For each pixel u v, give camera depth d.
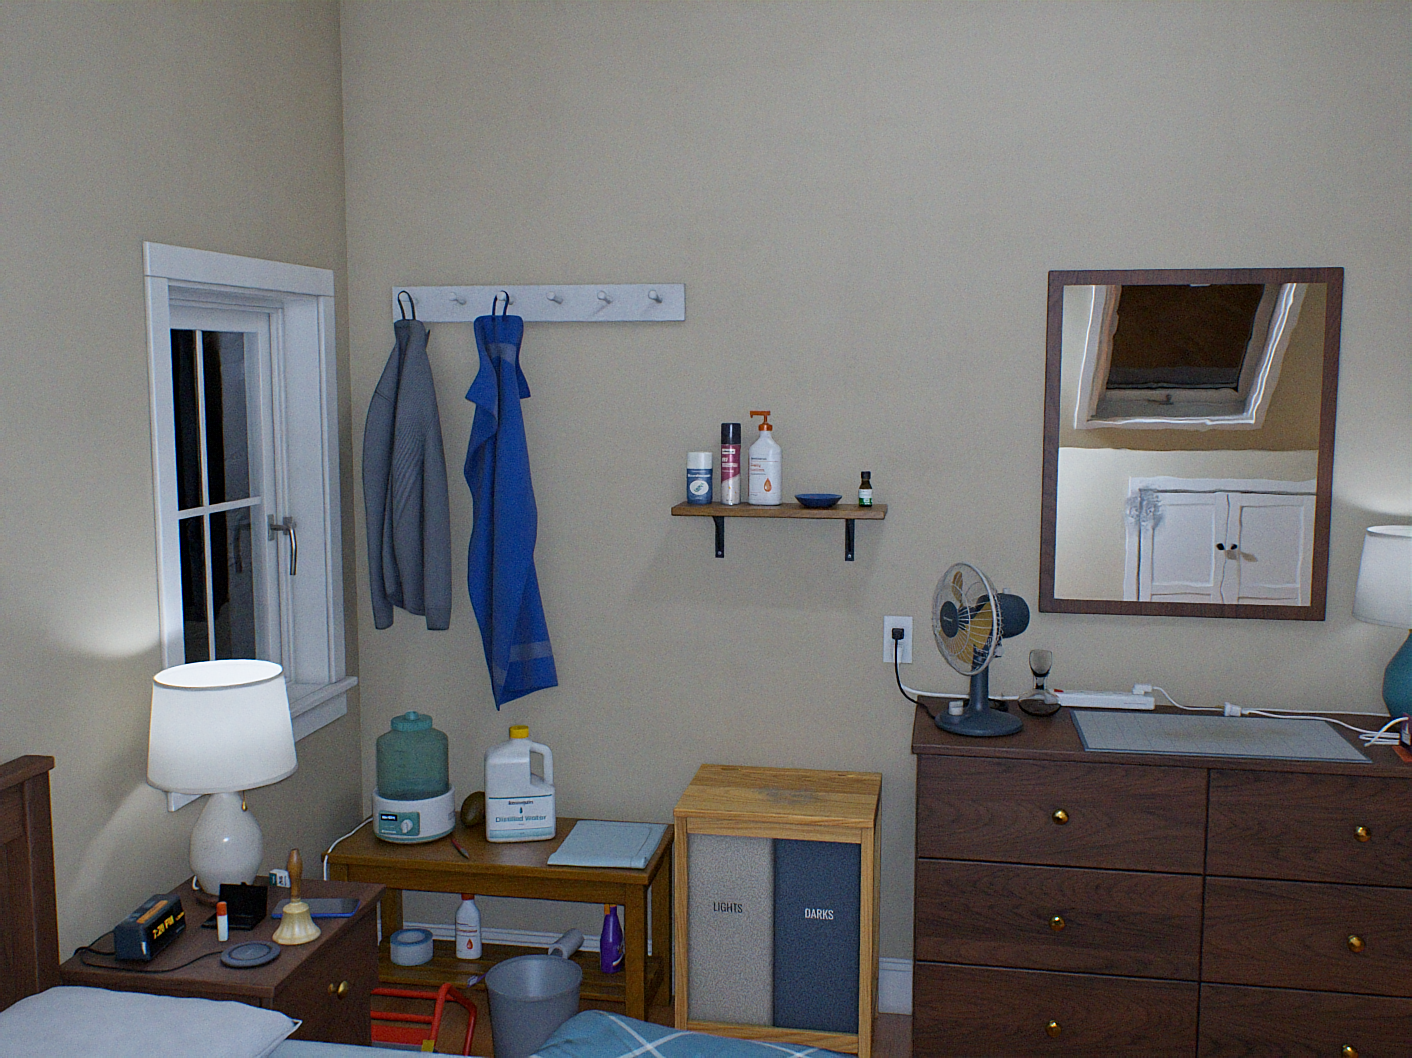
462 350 3.475
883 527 3.337
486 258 3.437
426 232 3.456
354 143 3.463
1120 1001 2.906
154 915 2.388
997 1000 2.953
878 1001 3.446
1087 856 2.883
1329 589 3.172
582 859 3.205
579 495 3.464
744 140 3.291
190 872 2.834
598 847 3.311
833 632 3.389
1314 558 3.151
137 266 2.606
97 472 2.497
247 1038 1.993
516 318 3.336
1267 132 3.084
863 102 3.232
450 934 3.653
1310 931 2.820
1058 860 2.895
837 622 3.384
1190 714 3.156
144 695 2.658
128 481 2.592
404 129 3.436
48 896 2.276
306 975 2.407
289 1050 2.129
